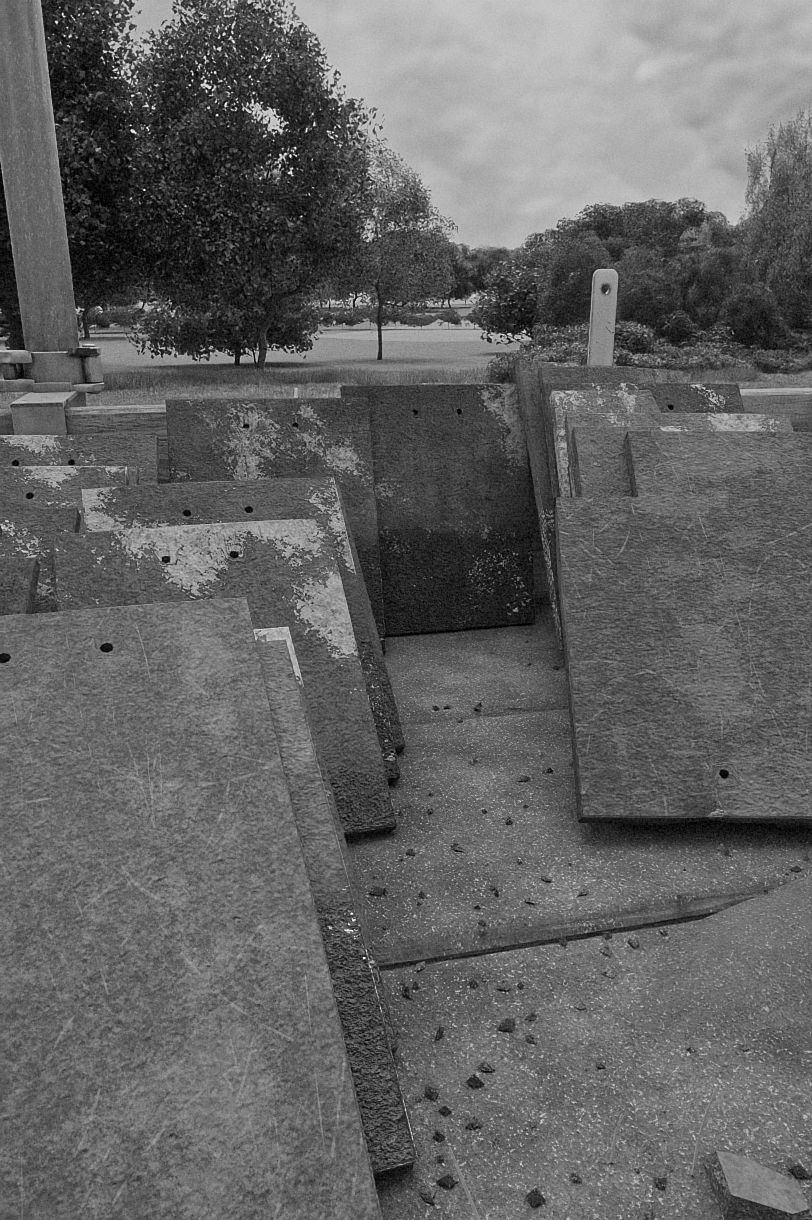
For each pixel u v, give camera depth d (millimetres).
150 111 40305
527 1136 307
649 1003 364
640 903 430
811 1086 328
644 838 482
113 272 44081
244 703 368
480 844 476
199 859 319
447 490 780
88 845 315
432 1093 321
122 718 352
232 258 40451
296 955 303
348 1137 271
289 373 42541
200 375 40337
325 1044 287
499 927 413
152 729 351
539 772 551
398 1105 297
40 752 336
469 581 791
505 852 469
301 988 296
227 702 367
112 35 41859
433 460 776
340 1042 288
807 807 473
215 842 324
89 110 41374
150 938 297
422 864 458
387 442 765
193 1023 283
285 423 731
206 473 715
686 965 382
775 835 486
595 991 373
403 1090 324
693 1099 322
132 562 521
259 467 723
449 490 781
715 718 496
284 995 294
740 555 548
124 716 353
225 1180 257
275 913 311
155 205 42518
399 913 420
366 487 739
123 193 46118
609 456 603
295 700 391
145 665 372
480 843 477
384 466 765
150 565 522
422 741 589
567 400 693
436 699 654
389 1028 336
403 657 733
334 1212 258
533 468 762
